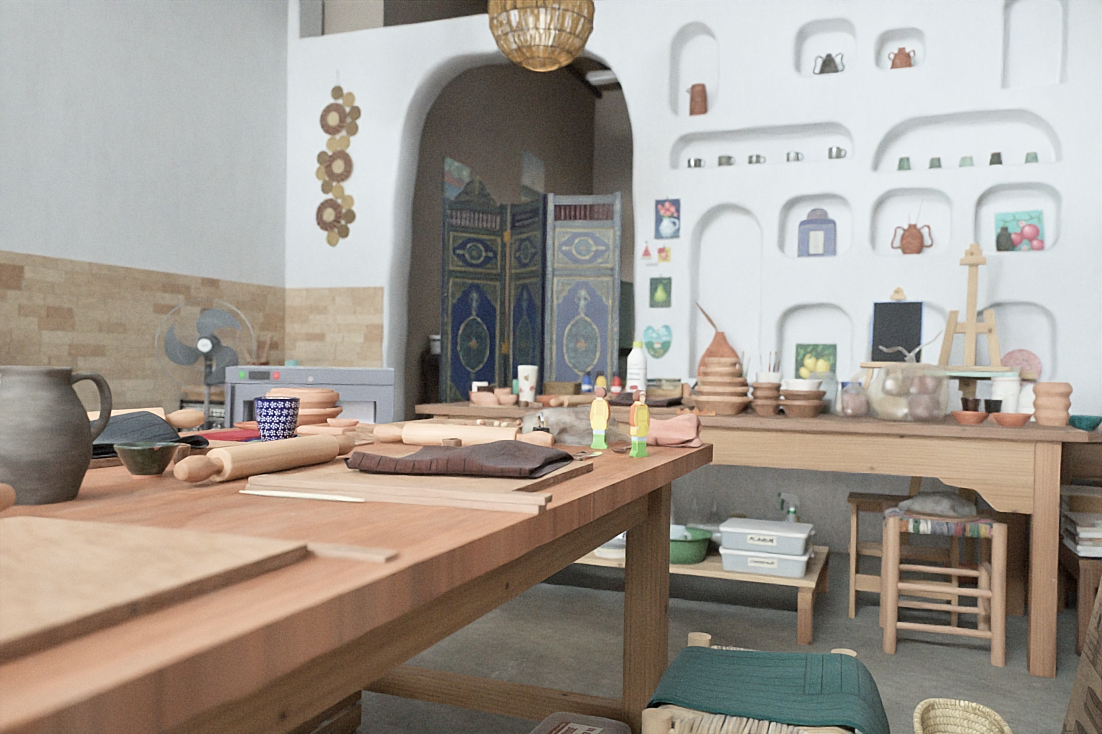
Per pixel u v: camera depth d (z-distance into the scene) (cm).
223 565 69.1
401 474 125.8
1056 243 415.9
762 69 462.4
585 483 130.2
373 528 92.6
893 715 240.0
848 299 447.9
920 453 285.3
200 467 118.6
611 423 323.0
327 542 85.1
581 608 338.3
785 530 313.5
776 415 322.3
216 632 56.8
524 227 496.3
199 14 498.8
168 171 480.2
